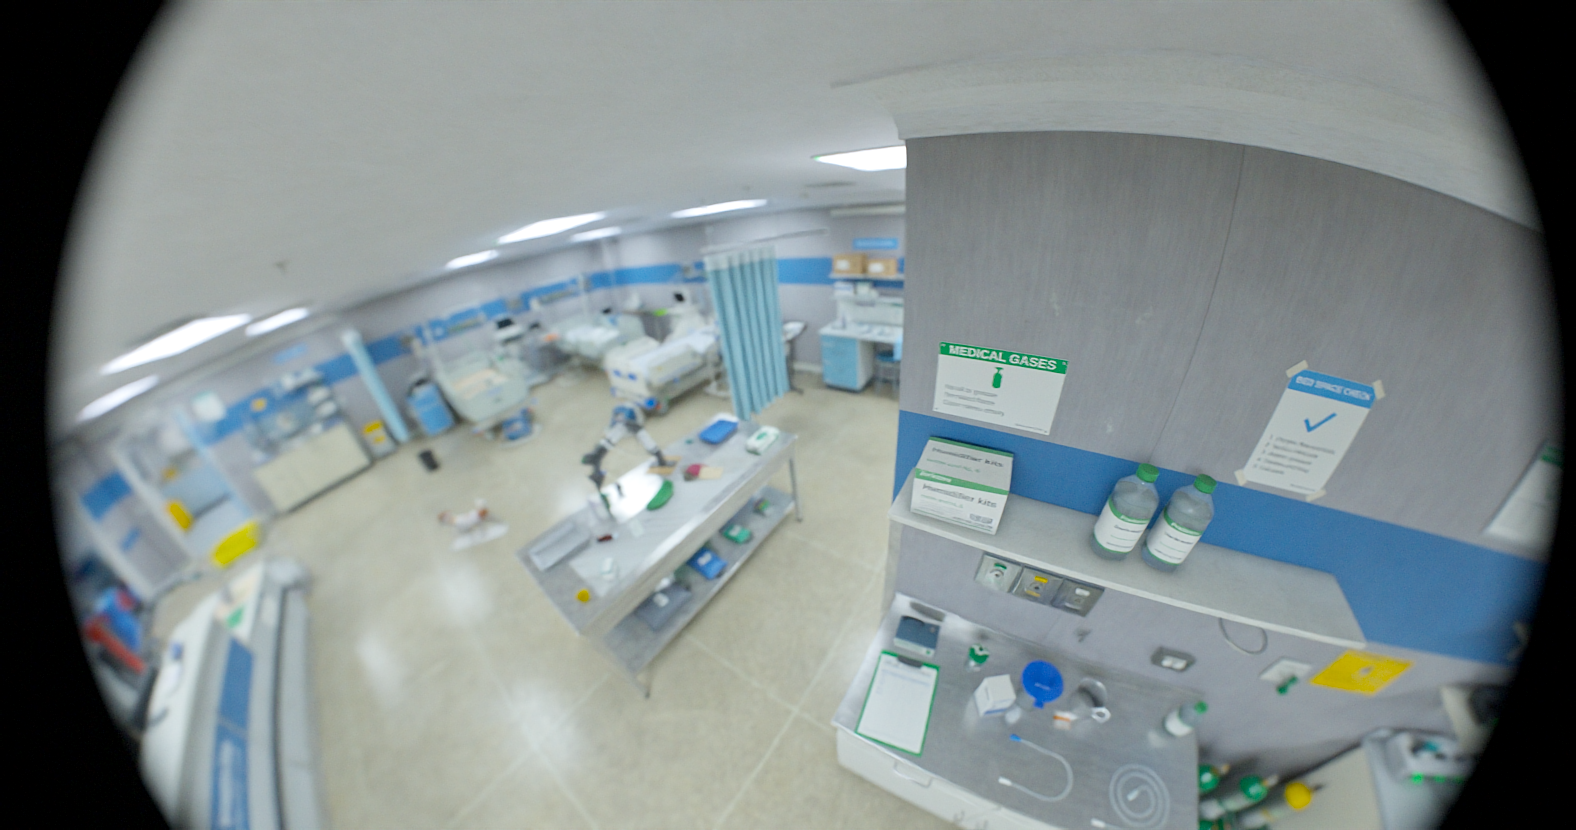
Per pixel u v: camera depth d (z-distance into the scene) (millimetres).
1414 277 247
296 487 3198
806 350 5821
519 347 6461
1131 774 721
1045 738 891
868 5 337
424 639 1987
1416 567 327
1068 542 766
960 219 710
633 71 448
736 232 5464
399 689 1618
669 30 353
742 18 351
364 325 4089
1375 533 396
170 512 2177
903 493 985
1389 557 376
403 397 4806
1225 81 316
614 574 1591
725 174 1698
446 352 5311
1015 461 893
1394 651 373
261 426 2946
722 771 1478
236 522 2864
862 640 2093
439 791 1165
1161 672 879
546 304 6741
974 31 386
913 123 650
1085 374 707
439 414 4936
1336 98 219
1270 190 371
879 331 4526
